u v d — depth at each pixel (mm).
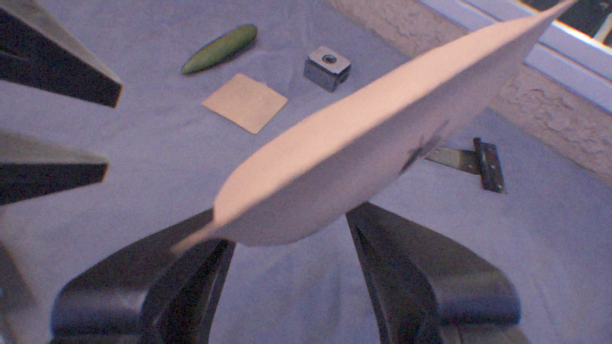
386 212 103
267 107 447
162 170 369
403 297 95
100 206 334
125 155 373
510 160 463
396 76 52
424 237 81
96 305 57
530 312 336
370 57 560
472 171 435
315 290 316
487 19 496
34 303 275
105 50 471
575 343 324
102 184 348
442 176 426
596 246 397
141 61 469
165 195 351
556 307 343
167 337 87
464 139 474
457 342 56
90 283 60
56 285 286
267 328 291
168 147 389
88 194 339
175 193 355
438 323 59
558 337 325
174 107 427
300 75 504
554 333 327
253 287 309
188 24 537
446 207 398
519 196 426
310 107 465
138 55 475
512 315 59
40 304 276
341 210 50
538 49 469
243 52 516
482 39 53
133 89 435
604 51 424
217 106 435
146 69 461
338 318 304
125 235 320
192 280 99
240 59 505
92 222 323
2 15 52
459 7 516
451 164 437
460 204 404
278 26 573
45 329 266
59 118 390
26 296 277
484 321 59
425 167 431
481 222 393
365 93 52
